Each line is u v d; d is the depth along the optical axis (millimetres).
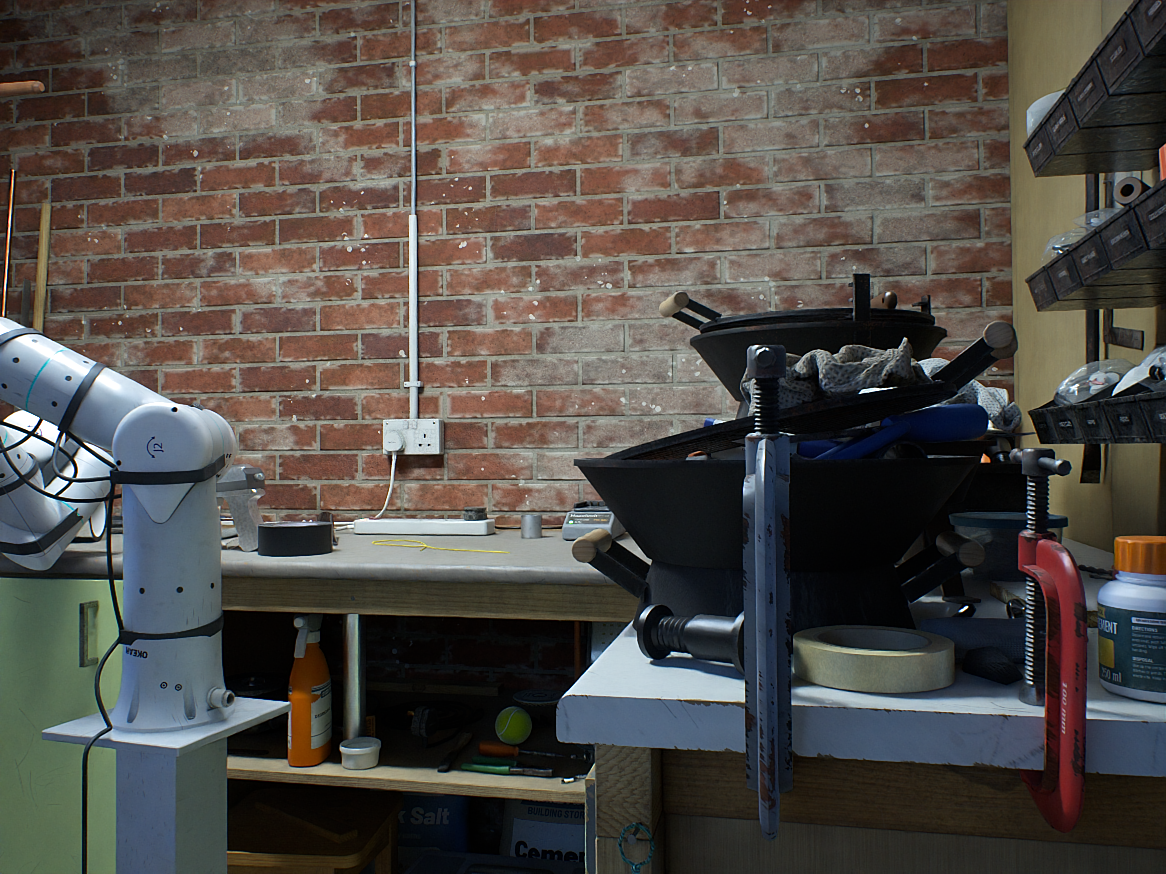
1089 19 1542
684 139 2266
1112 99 1002
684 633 721
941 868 659
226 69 2525
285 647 2138
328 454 2441
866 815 658
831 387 745
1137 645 617
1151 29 863
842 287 2184
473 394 2360
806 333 1250
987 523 1156
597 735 644
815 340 1253
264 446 2478
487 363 2359
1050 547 582
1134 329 1359
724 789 678
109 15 2601
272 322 2481
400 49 2420
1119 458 1428
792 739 617
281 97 2490
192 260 2532
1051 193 1779
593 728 644
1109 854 637
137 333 2564
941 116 2144
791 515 748
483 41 2375
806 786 667
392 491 2401
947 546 860
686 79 2266
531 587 1511
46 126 2637
